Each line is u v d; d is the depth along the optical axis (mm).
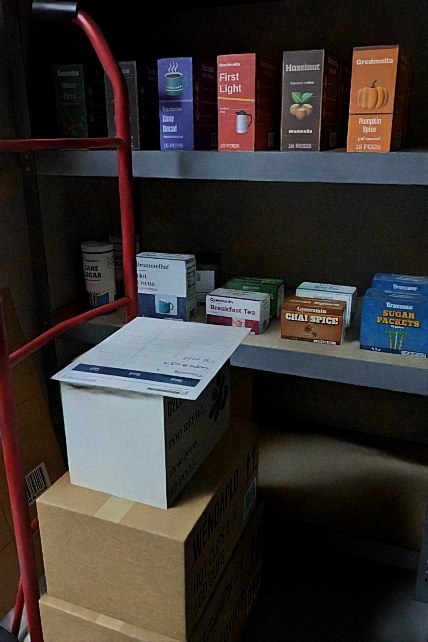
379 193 1387
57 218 1401
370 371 1055
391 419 1555
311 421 1652
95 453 811
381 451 1486
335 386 1589
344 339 1166
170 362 819
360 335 1103
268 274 1564
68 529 806
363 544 1176
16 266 1285
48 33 1295
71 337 1308
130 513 784
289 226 1499
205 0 1384
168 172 1089
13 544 1171
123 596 807
